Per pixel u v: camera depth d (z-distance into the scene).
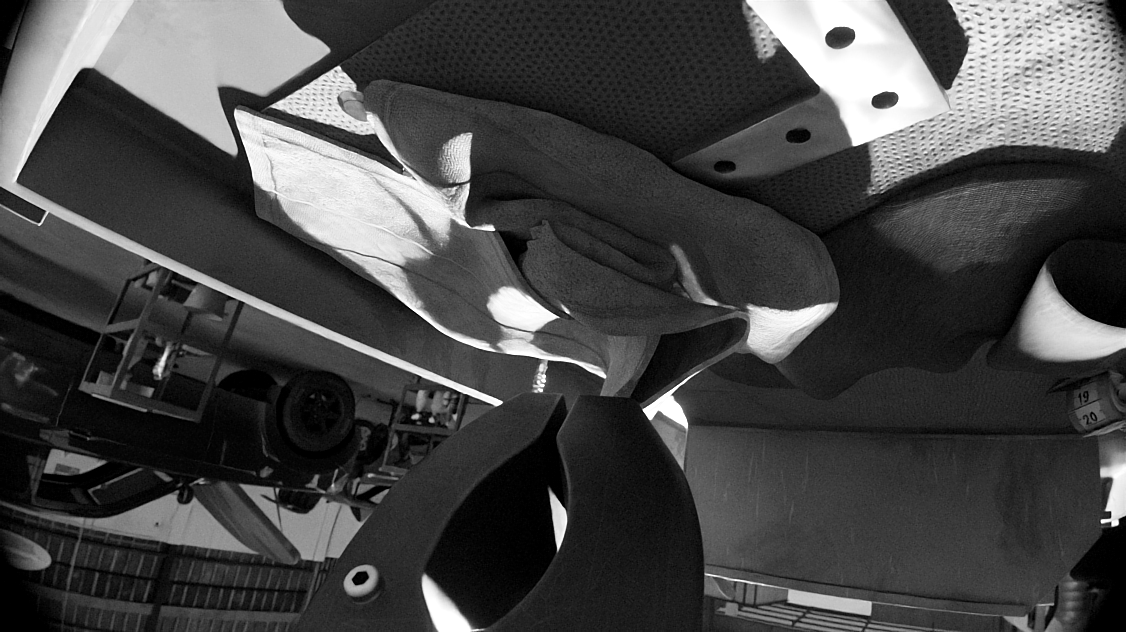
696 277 0.179
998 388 0.253
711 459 0.449
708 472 0.446
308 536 11.550
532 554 0.132
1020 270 0.140
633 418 0.131
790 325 0.175
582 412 0.135
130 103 0.159
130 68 0.142
